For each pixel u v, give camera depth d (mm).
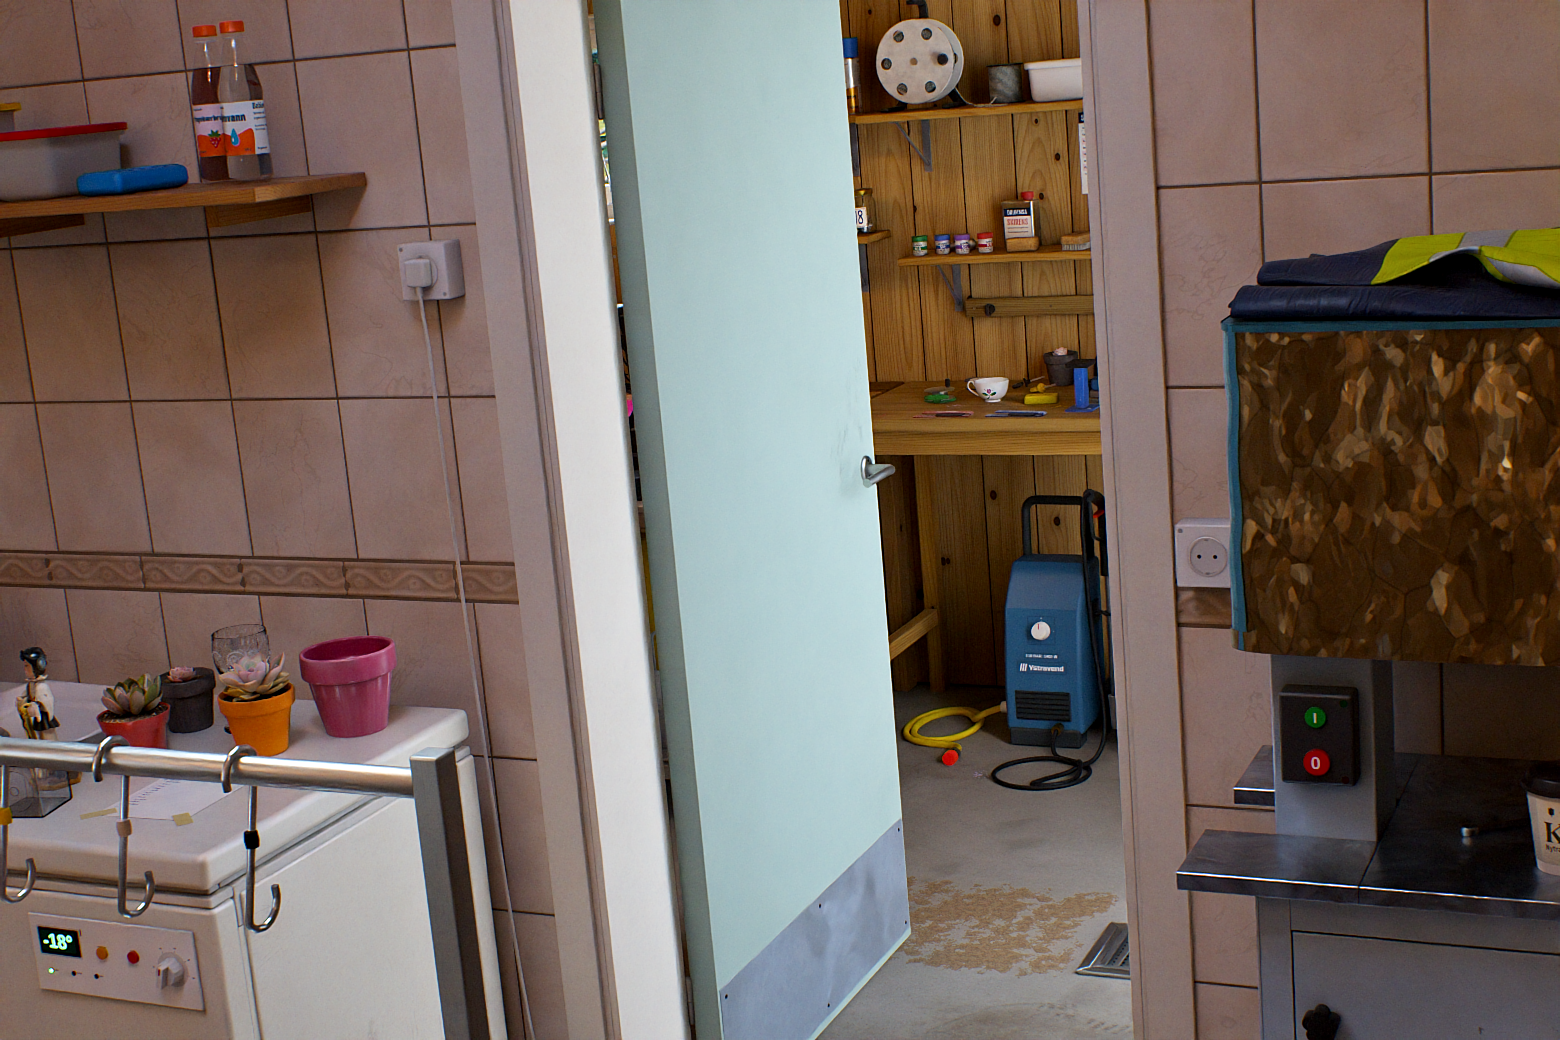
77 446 3621
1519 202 2592
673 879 3616
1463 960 2387
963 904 4615
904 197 5897
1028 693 5558
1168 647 2893
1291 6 2650
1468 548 2328
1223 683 2884
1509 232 2397
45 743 1369
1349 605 2398
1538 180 2578
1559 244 2339
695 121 3534
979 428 5335
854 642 4164
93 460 3613
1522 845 2452
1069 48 5616
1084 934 4409
